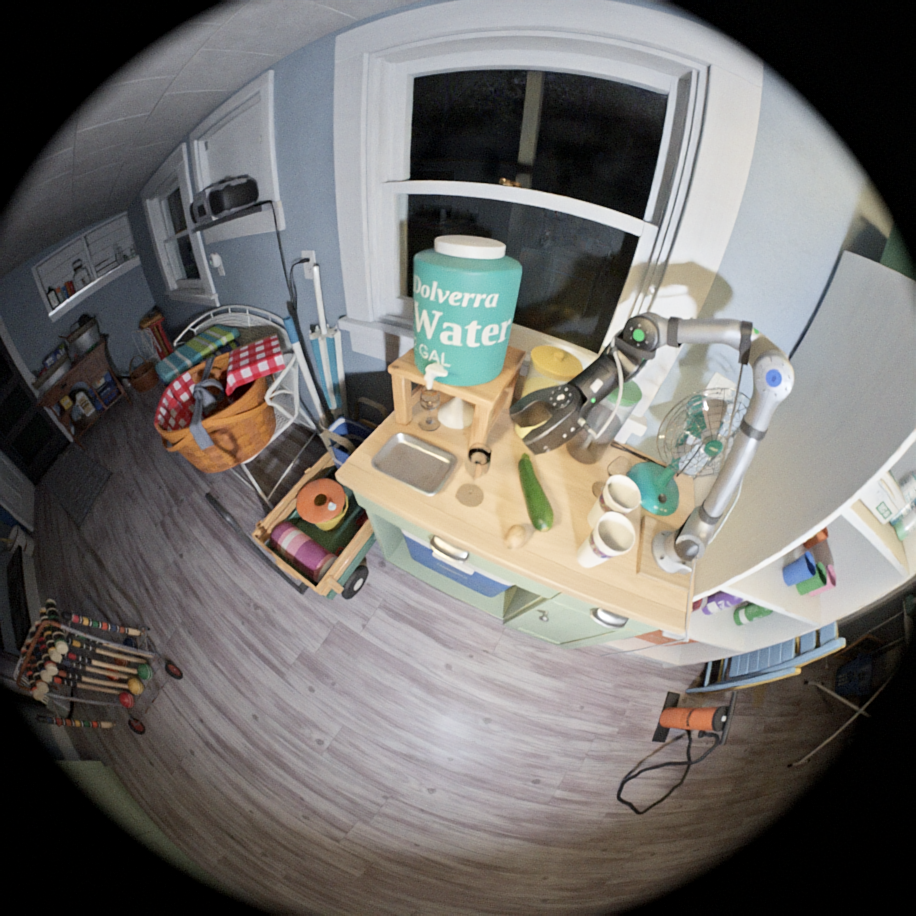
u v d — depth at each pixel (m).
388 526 0.999
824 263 0.162
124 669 0.512
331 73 0.296
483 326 0.477
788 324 0.304
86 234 0.807
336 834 0.378
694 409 0.485
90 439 1.519
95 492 1.196
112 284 1.385
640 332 0.377
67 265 0.800
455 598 1.156
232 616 0.972
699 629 0.598
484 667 0.960
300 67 0.271
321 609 1.072
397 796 0.558
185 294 1.360
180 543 1.144
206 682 0.732
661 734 0.643
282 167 0.578
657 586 0.481
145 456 1.483
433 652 0.997
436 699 0.865
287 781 0.523
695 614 0.634
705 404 0.406
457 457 0.687
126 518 1.149
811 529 0.209
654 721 0.706
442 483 0.612
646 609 0.451
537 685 0.902
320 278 0.878
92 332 1.256
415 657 0.979
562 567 0.520
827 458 0.206
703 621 0.613
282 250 0.848
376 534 0.948
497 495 0.625
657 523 0.567
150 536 1.122
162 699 0.587
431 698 0.867
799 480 0.268
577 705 0.826
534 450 0.508
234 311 1.284
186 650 0.799
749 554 0.346
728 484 0.343
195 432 0.762
